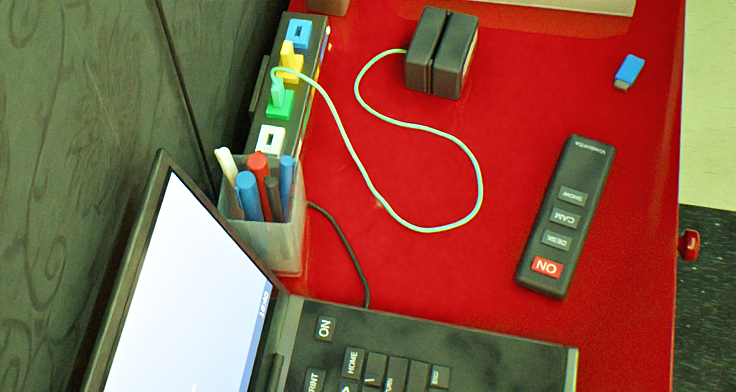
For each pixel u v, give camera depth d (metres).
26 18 0.662
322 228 1.069
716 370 1.644
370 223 1.063
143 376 0.806
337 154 1.113
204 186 1.098
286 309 1.003
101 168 0.815
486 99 1.119
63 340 0.785
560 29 1.151
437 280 1.019
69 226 0.769
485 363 0.946
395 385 0.946
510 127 1.096
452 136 1.098
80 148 0.770
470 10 1.184
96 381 0.759
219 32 1.080
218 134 1.125
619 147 1.063
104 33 0.787
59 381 0.787
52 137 0.721
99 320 0.852
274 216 0.981
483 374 0.941
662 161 1.047
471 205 1.056
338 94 1.153
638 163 1.050
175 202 0.856
